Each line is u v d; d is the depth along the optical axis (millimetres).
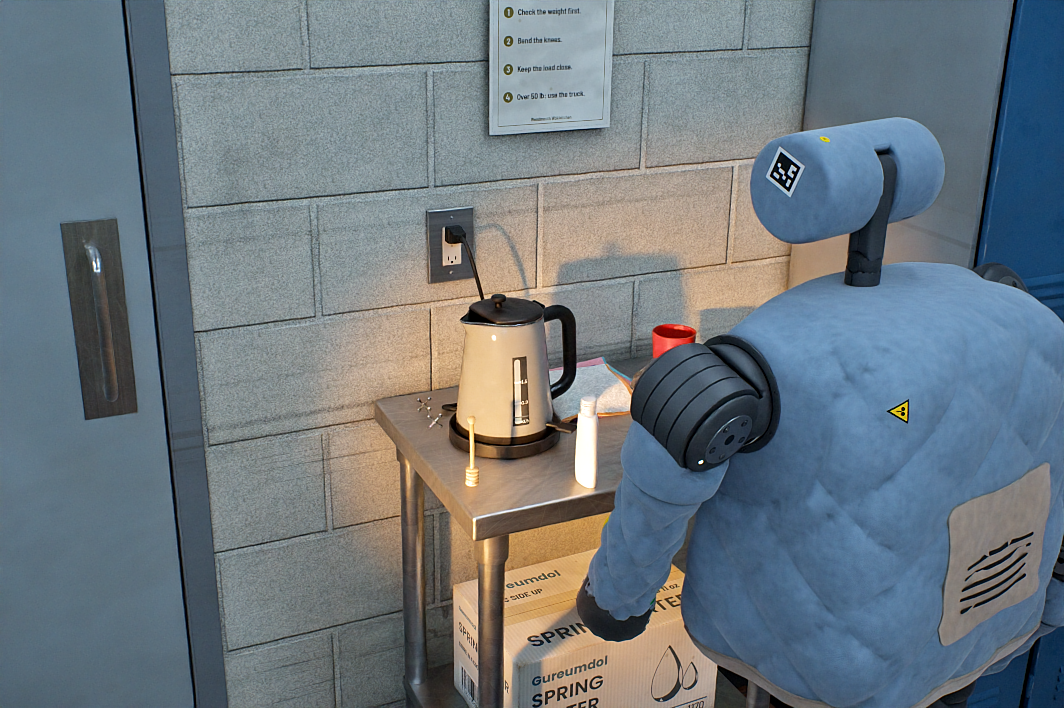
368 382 2079
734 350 1206
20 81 1687
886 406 1127
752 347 1201
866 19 2076
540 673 1959
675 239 2252
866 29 2080
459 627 2158
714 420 1142
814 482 1173
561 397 2043
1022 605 1313
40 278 1786
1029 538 1285
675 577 2191
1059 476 1317
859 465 1133
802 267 2337
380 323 2051
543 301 2174
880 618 1177
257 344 1969
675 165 2197
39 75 1694
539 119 2031
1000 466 1214
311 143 1896
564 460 1869
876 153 1264
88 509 1936
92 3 1693
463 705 2182
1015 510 1256
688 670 2116
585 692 2019
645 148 2158
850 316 1207
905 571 1173
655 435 1185
